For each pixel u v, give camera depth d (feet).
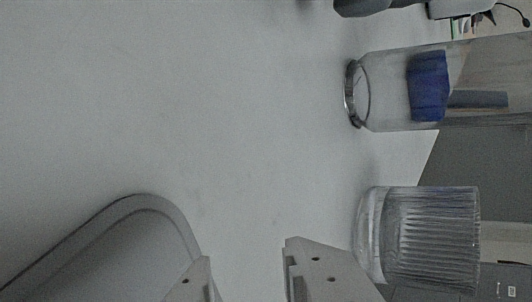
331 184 0.909
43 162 0.344
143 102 0.445
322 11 0.891
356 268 0.303
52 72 0.353
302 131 0.788
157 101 0.463
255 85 0.645
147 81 0.451
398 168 1.469
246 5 0.628
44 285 0.335
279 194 0.704
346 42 1.020
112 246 0.398
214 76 0.556
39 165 0.341
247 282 0.612
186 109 0.506
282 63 0.725
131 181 0.428
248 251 0.617
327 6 0.917
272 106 0.690
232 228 0.583
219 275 0.554
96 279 0.380
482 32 8.521
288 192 0.732
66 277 0.353
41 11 0.344
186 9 0.509
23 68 0.330
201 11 0.534
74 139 0.371
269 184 0.675
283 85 0.726
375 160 1.214
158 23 0.467
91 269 0.376
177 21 0.494
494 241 9.993
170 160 0.479
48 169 0.348
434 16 2.079
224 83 0.575
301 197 0.777
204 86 0.537
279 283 0.696
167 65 0.478
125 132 0.423
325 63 0.897
